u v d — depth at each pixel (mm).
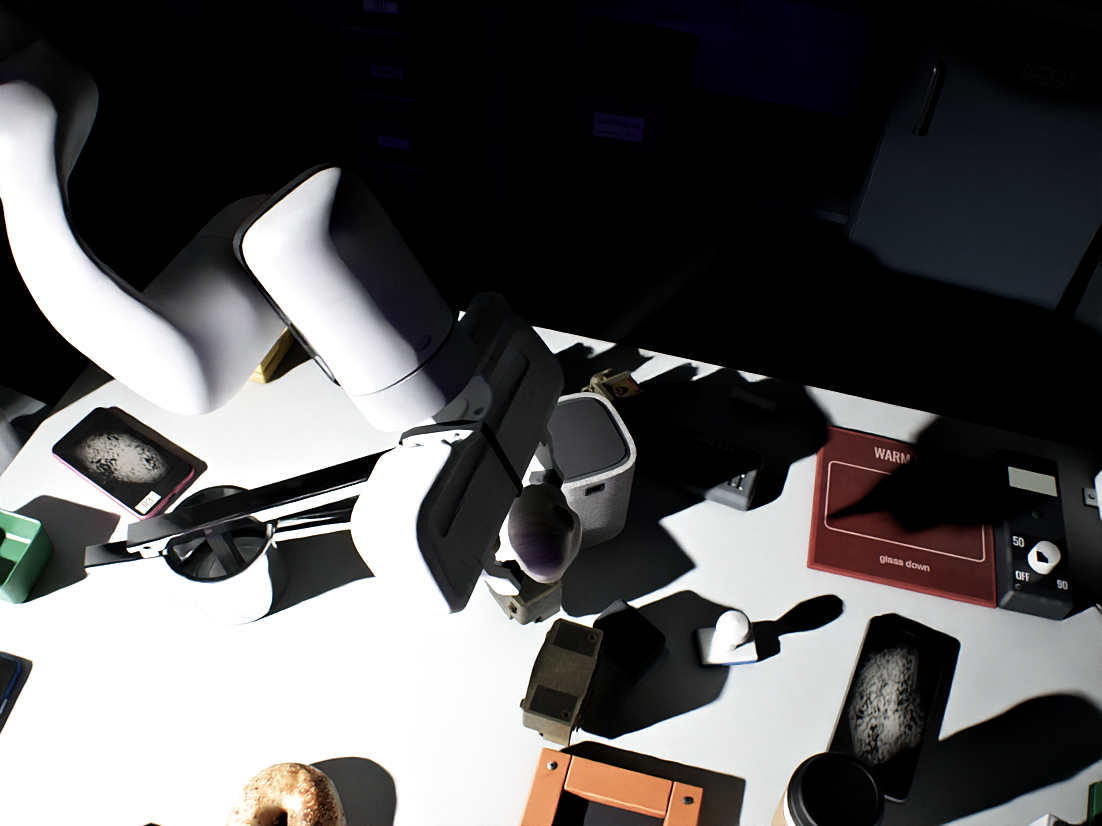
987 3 1513
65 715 637
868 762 619
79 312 414
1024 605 699
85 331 422
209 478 799
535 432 560
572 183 2534
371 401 467
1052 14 1485
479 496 505
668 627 708
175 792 603
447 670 680
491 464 518
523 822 582
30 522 717
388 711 655
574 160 2216
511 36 1914
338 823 578
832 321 2163
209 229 471
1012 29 1544
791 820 519
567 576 739
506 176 2173
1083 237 1810
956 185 1827
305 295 426
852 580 737
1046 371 2062
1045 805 597
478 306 551
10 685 644
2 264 1466
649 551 757
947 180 1826
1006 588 703
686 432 822
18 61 413
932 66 1654
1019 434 851
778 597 727
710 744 640
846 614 715
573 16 2428
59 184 406
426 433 508
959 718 649
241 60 2077
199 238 466
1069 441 1844
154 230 1906
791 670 681
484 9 1854
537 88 2257
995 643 693
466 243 2338
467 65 1970
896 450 829
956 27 1580
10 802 587
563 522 548
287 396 869
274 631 697
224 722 643
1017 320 2028
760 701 664
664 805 591
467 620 710
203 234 469
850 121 2414
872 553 750
